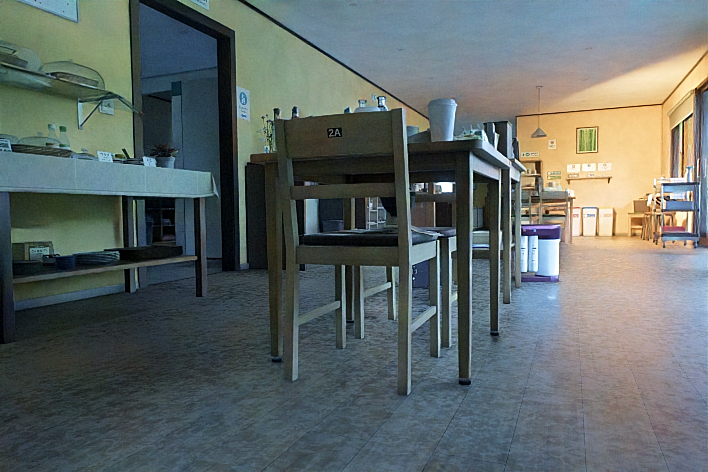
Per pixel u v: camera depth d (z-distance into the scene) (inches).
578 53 257.93
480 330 87.93
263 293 132.02
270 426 49.40
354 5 194.22
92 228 130.12
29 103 114.85
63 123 122.55
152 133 338.18
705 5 198.95
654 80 314.31
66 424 50.53
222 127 184.02
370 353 74.51
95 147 130.82
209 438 46.94
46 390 60.50
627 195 396.37
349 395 57.50
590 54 259.86
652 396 55.95
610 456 42.50
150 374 66.05
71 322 99.11
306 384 61.39
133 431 48.68
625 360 69.38
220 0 176.94
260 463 42.10
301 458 42.87
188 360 72.17
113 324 96.77
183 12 159.35
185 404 55.43
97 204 131.46
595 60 270.44
